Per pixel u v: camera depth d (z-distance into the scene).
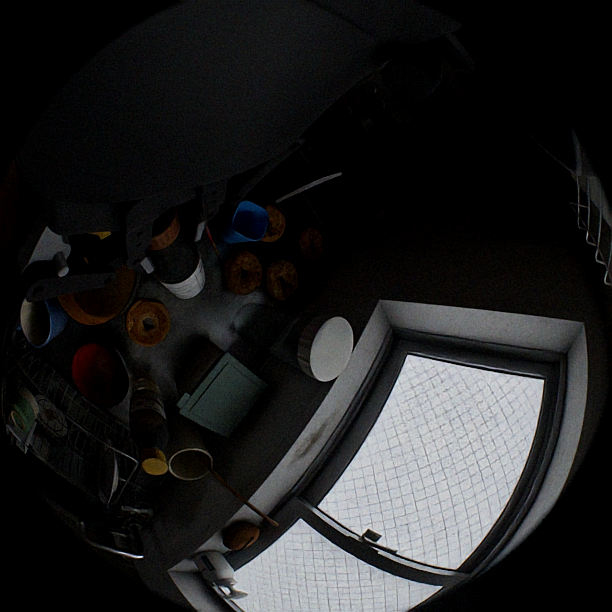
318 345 0.243
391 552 0.109
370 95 0.583
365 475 0.269
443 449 0.225
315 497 0.270
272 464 0.254
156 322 0.292
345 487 0.267
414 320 0.363
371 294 0.413
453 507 0.133
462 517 0.106
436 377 0.327
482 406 0.228
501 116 0.390
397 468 0.249
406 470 0.237
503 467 0.123
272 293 0.450
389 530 0.160
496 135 0.546
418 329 0.374
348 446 0.325
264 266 0.457
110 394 0.221
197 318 0.367
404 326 0.397
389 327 0.428
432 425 0.269
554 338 0.133
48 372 0.204
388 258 0.462
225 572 0.100
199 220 0.108
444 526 0.112
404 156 0.773
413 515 0.163
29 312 0.098
